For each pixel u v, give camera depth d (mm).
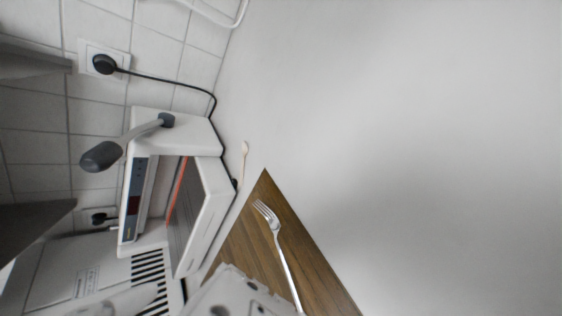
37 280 488
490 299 131
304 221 262
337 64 238
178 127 430
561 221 112
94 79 409
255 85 383
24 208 488
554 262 113
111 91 437
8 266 575
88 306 78
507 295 126
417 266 163
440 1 163
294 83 296
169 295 581
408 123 175
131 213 447
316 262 241
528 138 123
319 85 258
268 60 354
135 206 440
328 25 253
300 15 295
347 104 224
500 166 131
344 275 213
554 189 115
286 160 298
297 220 271
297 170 278
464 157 145
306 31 283
